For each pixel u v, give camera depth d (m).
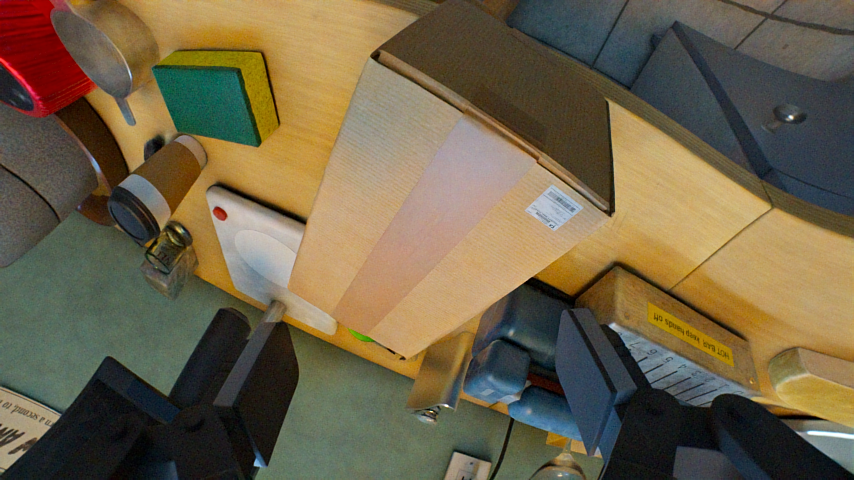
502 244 0.167
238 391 0.080
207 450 0.062
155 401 0.296
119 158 0.419
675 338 0.258
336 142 0.159
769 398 0.347
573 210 0.140
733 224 0.213
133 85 0.267
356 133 0.151
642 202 0.237
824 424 0.330
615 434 0.070
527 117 0.136
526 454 0.606
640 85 0.775
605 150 0.154
